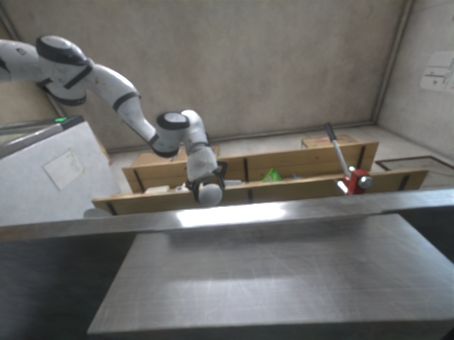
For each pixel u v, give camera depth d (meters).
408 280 0.237
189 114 0.708
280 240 0.306
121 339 0.279
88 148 1.247
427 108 1.540
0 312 0.555
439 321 0.205
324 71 1.884
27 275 0.459
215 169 0.628
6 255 0.420
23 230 0.393
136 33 1.735
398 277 0.240
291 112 2.095
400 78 1.753
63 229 0.380
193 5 1.632
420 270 0.245
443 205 0.321
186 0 1.616
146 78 1.927
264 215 0.312
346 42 1.761
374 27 1.705
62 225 0.391
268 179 1.187
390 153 1.571
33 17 1.690
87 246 0.404
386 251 0.270
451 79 1.360
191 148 0.643
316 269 0.260
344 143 1.340
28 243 0.399
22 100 1.752
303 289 0.241
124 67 1.877
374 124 2.115
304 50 1.795
